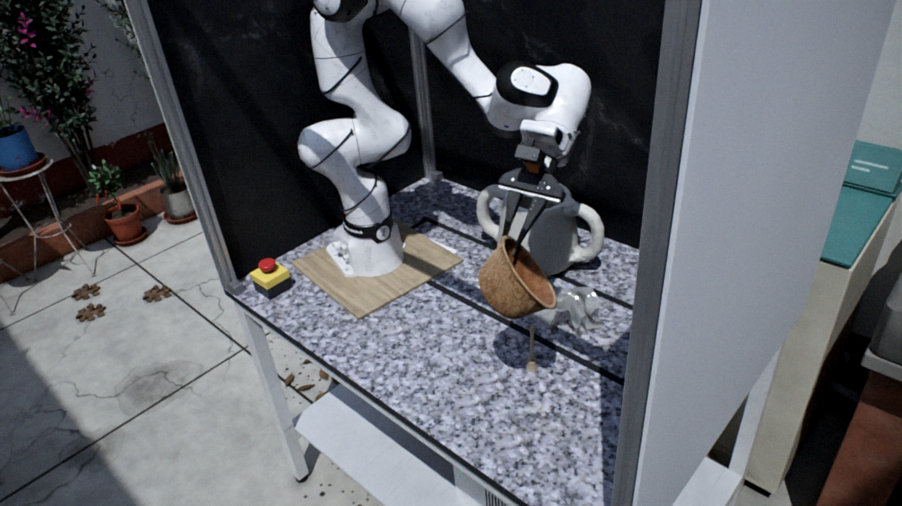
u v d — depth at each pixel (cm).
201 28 132.5
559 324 137.4
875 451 143.6
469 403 120.4
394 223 159.5
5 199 335.5
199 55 134.1
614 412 116.0
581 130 154.1
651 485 84.5
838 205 152.4
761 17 56.6
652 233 60.9
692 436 93.4
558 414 116.6
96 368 250.6
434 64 178.5
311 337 139.8
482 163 183.6
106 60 349.9
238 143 147.9
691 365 79.0
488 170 183.2
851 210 150.2
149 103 375.3
